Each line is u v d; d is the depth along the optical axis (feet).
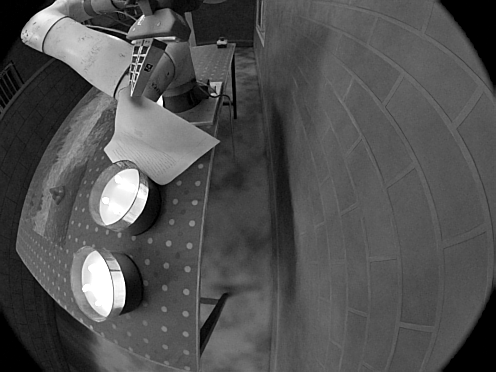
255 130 5.115
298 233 1.806
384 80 0.443
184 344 0.690
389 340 0.269
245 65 7.747
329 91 0.990
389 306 0.375
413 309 0.241
